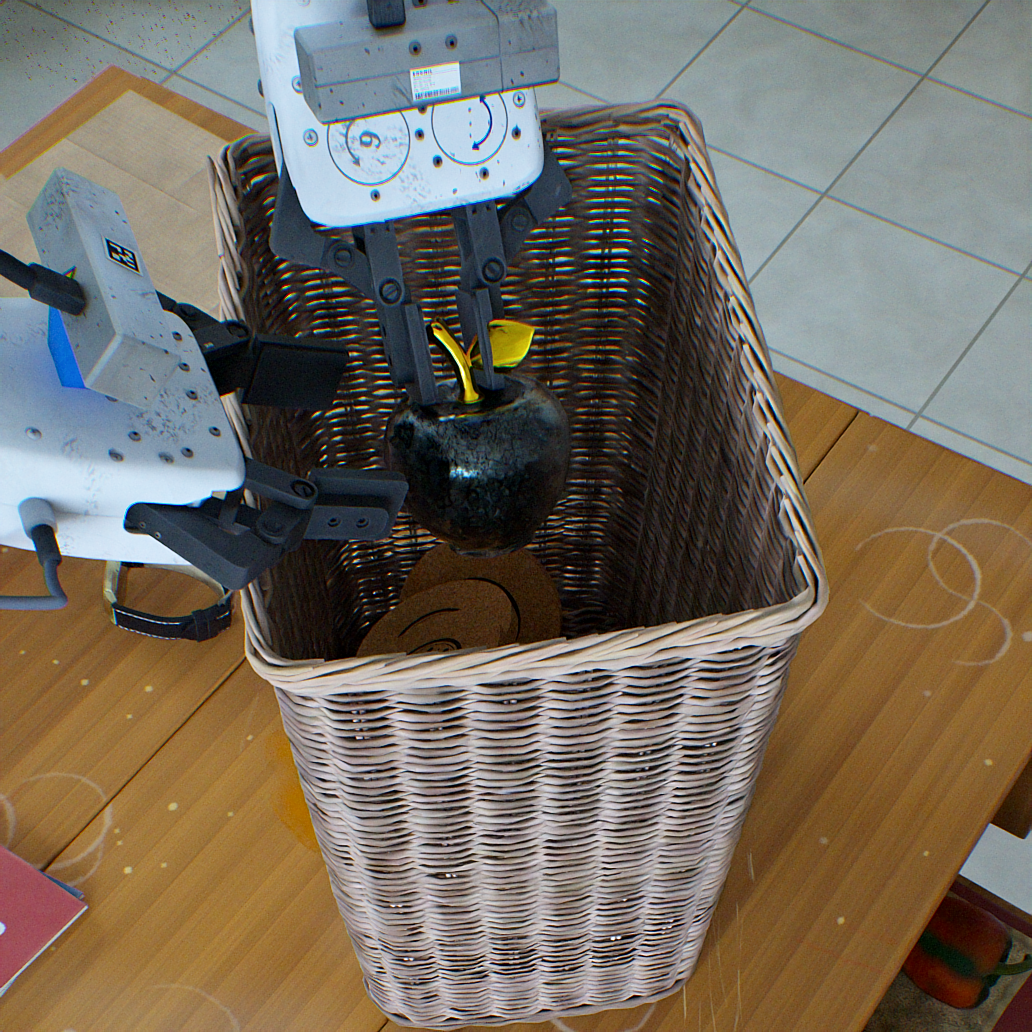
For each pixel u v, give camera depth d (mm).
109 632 1130
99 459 625
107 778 1070
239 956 1007
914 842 1054
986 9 2726
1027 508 1196
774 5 2728
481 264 713
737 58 2661
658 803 790
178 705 1100
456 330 951
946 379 2316
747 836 1055
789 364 2328
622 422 1012
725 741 761
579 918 875
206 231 1323
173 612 1139
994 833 1946
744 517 807
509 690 692
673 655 687
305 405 743
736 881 1038
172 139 1376
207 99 2591
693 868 857
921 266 2429
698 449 893
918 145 2561
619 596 1113
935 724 1101
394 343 719
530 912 861
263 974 1001
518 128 691
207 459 647
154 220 1328
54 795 1063
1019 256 2441
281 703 714
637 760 750
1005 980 1331
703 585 900
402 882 819
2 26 2666
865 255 2440
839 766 1083
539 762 741
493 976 926
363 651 1030
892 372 2322
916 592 1157
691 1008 994
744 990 1000
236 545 646
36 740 1084
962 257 2439
